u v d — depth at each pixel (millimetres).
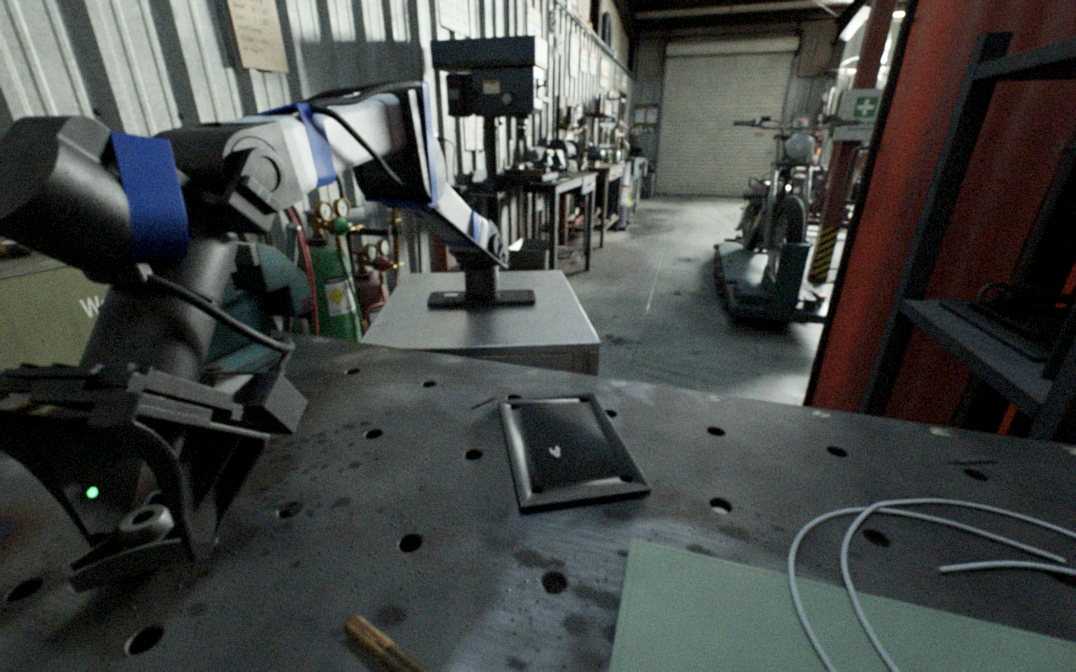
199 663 241
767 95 9759
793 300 2874
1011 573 294
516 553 306
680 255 5165
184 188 283
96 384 234
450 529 325
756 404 483
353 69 2096
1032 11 850
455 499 353
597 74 6750
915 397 1087
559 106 5049
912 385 1119
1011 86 888
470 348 683
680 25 9803
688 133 10454
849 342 1472
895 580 289
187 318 284
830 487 367
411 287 959
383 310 827
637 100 10571
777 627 256
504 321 779
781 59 9467
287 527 325
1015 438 429
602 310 3455
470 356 693
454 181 3111
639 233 6414
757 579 284
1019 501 353
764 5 8967
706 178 10670
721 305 3464
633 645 247
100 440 291
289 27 1724
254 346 580
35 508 342
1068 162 731
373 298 1867
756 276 3679
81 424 282
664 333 3043
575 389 511
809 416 462
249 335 308
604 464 380
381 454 403
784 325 3186
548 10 4438
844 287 1533
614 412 470
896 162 1277
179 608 269
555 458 387
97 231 240
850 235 1513
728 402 487
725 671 235
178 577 289
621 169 6051
